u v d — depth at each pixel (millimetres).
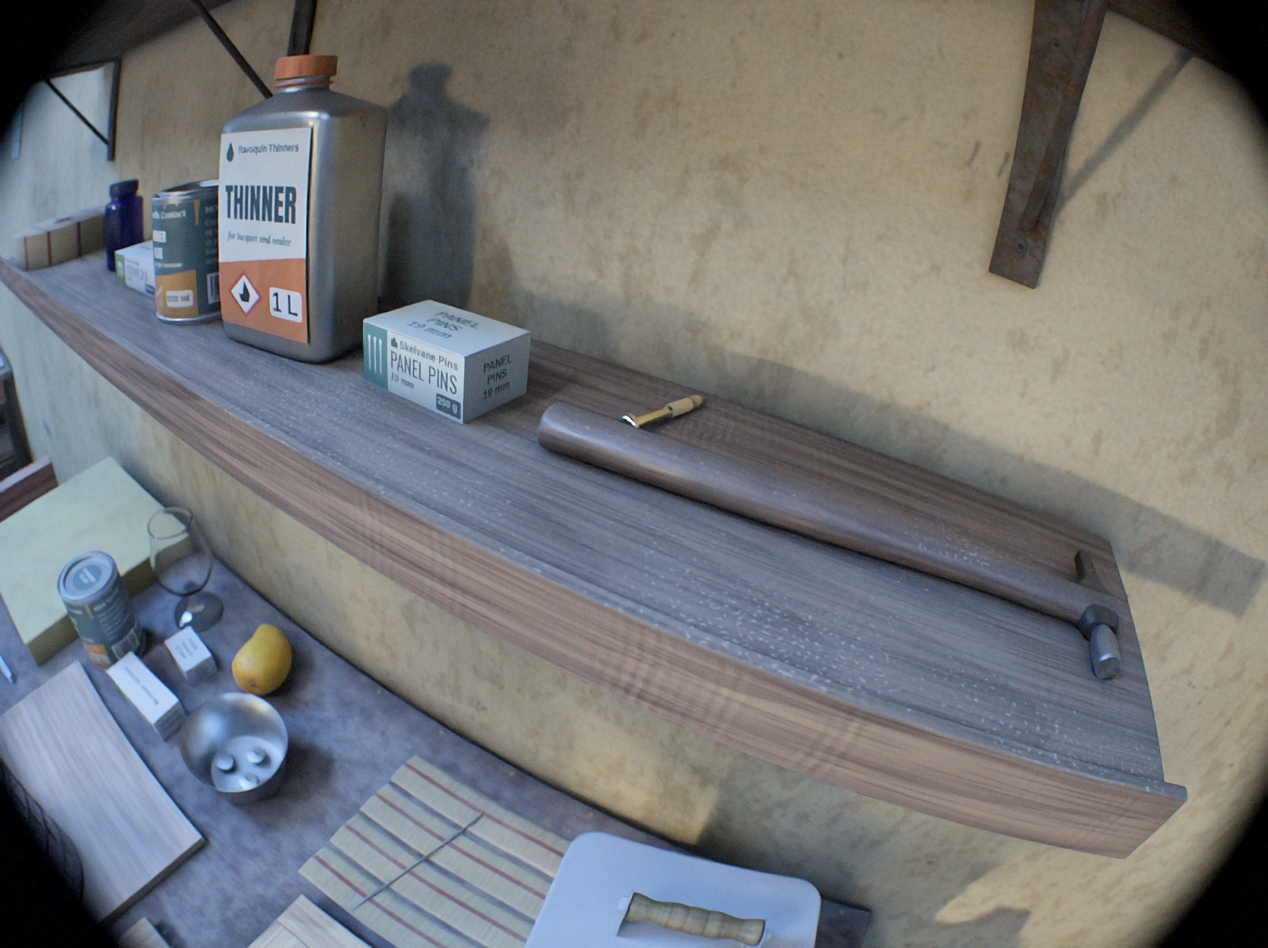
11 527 698
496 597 230
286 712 668
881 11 267
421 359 320
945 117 280
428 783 634
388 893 501
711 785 564
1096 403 300
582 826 624
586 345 433
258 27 444
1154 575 312
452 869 546
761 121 325
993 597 254
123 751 513
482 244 437
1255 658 281
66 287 465
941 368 338
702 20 311
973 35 250
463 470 285
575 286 419
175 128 556
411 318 342
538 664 593
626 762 602
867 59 284
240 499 759
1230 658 293
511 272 436
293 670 727
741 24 303
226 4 449
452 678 675
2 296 1500
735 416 375
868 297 341
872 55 281
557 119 375
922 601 247
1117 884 402
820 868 556
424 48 389
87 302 427
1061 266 282
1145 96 215
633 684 217
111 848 399
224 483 768
